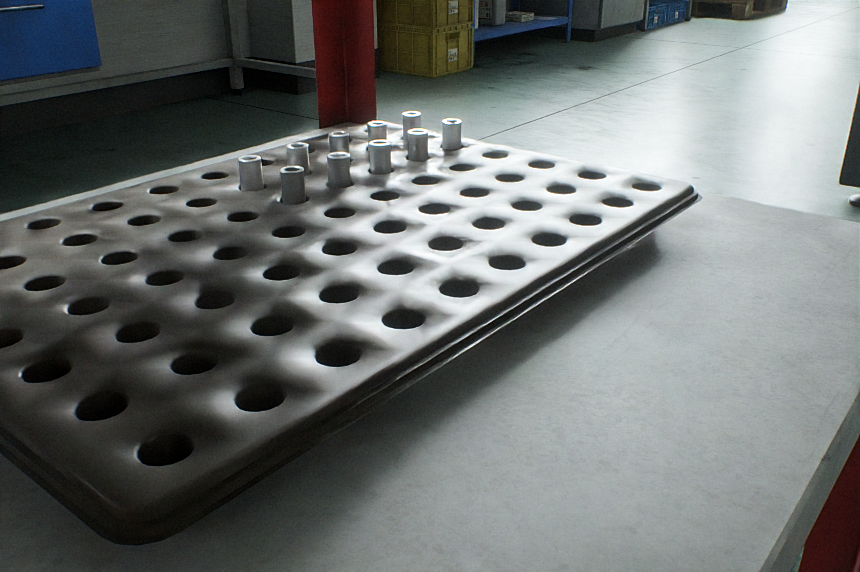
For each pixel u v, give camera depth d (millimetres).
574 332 372
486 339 366
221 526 254
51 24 1994
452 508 262
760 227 496
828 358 350
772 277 428
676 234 485
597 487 271
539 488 271
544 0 4762
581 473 278
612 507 262
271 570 237
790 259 450
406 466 282
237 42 3242
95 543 247
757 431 300
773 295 408
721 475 277
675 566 238
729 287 416
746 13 5643
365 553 243
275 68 3120
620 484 273
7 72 1941
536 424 305
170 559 241
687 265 443
